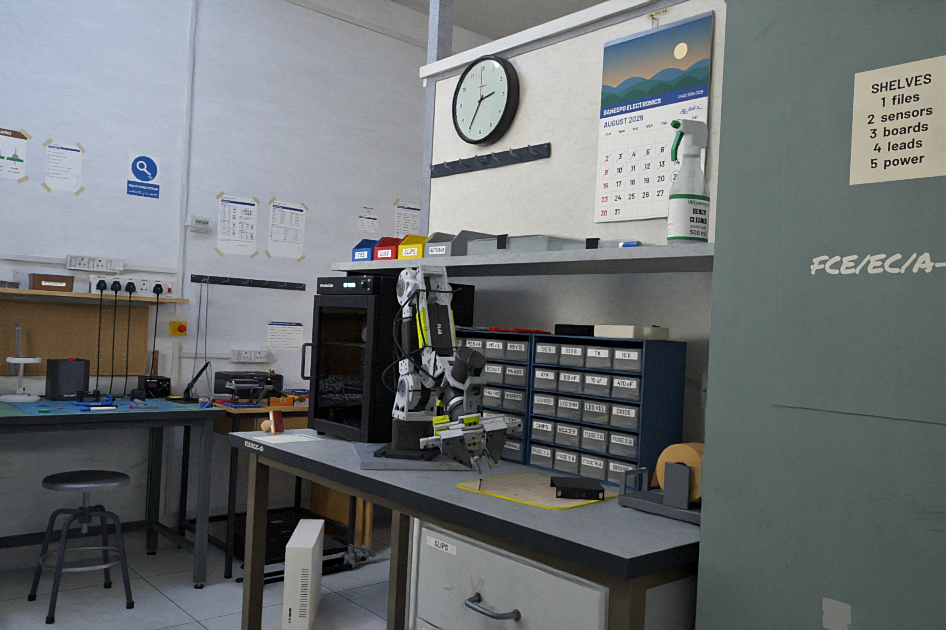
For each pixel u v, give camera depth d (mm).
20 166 3439
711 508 1128
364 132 4582
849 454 986
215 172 4010
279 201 4244
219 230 4032
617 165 1891
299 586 2862
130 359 3755
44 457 3538
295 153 4298
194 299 3960
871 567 961
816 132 1032
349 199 4530
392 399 1959
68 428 2988
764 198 1086
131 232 3752
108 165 3675
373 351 1917
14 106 3418
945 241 912
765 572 1063
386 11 4655
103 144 3658
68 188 3566
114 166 3693
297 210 4316
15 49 3413
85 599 3154
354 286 1983
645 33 1847
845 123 1004
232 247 4080
